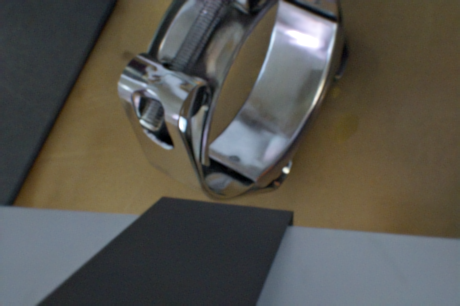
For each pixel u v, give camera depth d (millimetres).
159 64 274
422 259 69
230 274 56
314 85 333
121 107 373
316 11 325
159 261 58
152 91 270
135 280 53
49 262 63
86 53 379
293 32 332
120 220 72
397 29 343
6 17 395
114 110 373
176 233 65
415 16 342
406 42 341
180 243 62
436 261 68
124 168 366
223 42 279
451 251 71
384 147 335
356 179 335
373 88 341
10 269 61
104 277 53
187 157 282
